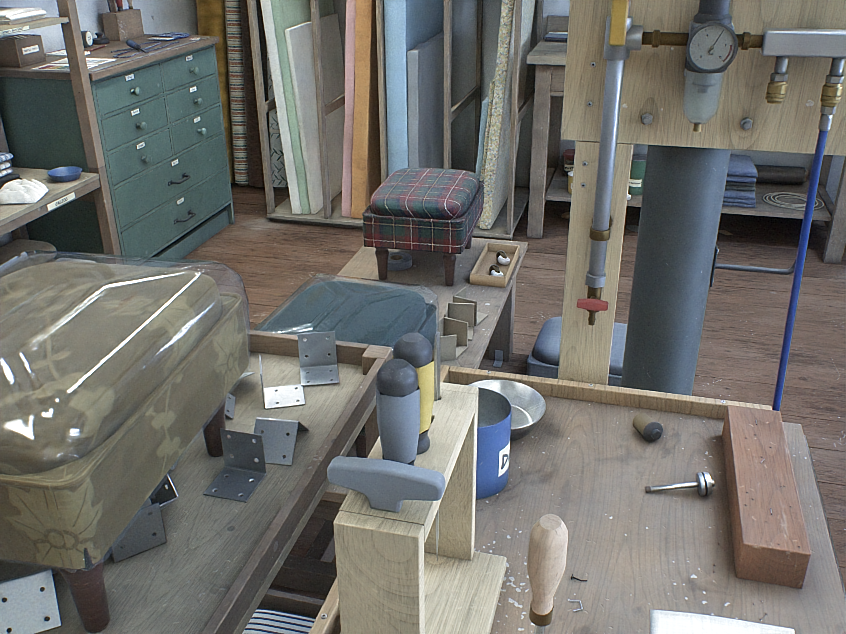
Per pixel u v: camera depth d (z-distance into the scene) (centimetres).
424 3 394.6
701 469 98.7
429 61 395.9
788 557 80.1
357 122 394.7
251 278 363.1
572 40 105.7
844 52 93.0
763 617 78.2
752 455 93.6
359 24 374.2
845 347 302.0
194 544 97.4
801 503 93.0
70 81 305.9
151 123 344.1
